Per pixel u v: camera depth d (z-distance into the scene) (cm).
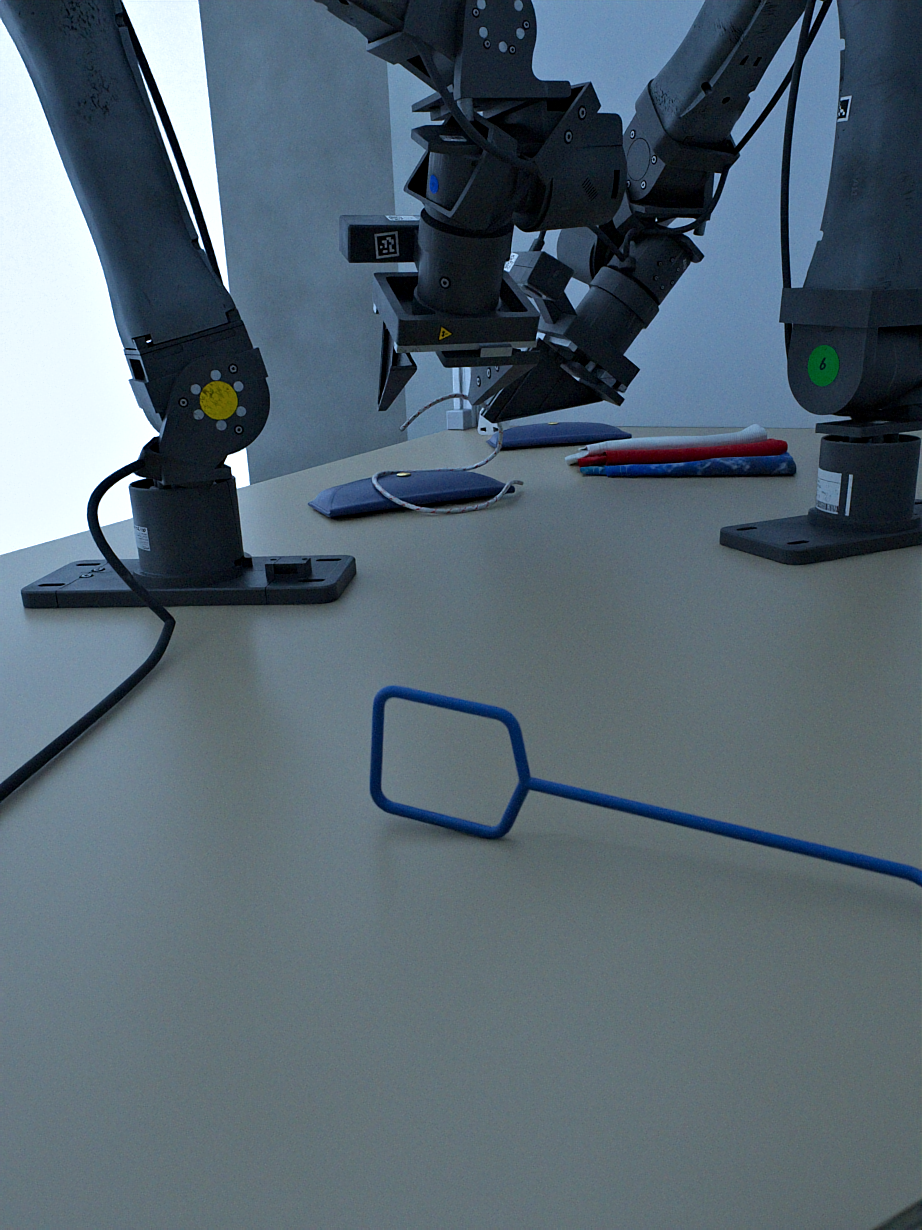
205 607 53.6
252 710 38.9
